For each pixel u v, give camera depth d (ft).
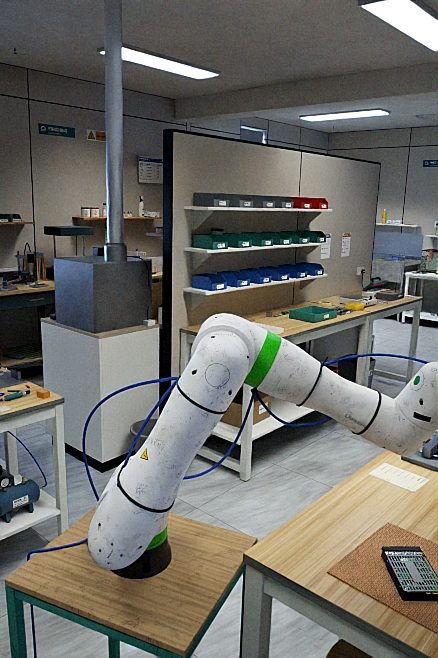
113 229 10.755
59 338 11.481
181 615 3.674
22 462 11.582
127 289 11.079
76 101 18.259
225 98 19.787
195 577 4.056
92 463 11.426
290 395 3.700
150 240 21.772
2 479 7.980
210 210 11.046
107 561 3.367
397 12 10.811
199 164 11.261
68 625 7.157
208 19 11.926
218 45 13.904
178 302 11.499
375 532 4.368
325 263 15.713
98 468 11.299
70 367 11.364
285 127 27.076
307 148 28.806
